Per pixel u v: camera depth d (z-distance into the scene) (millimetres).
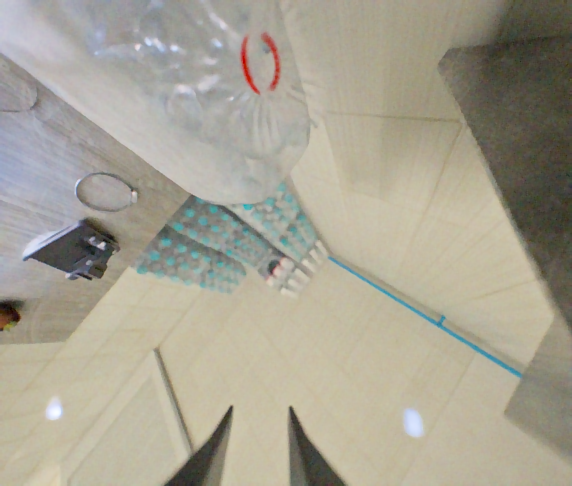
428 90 207
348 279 1194
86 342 1180
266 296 1385
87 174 318
